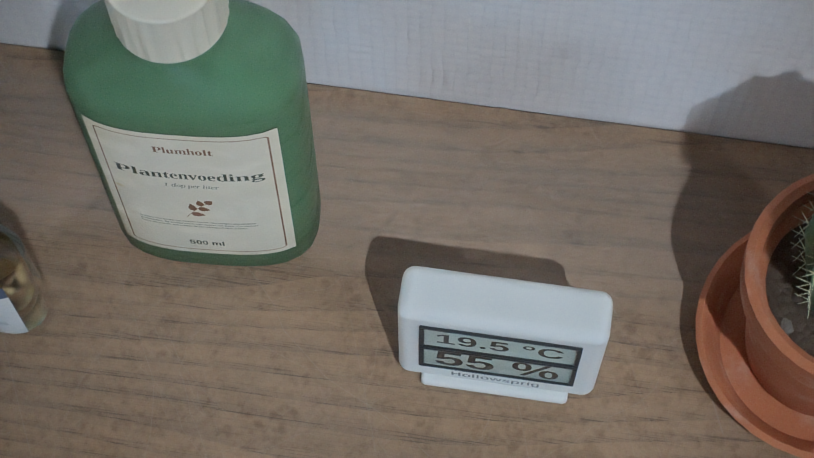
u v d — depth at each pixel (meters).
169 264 0.752
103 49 0.612
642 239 0.755
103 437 0.722
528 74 0.751
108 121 0.630
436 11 0.714
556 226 0.758
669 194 0.763
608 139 0.774
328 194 0.764
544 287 0.668
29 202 0.764
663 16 0.691
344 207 0.762
